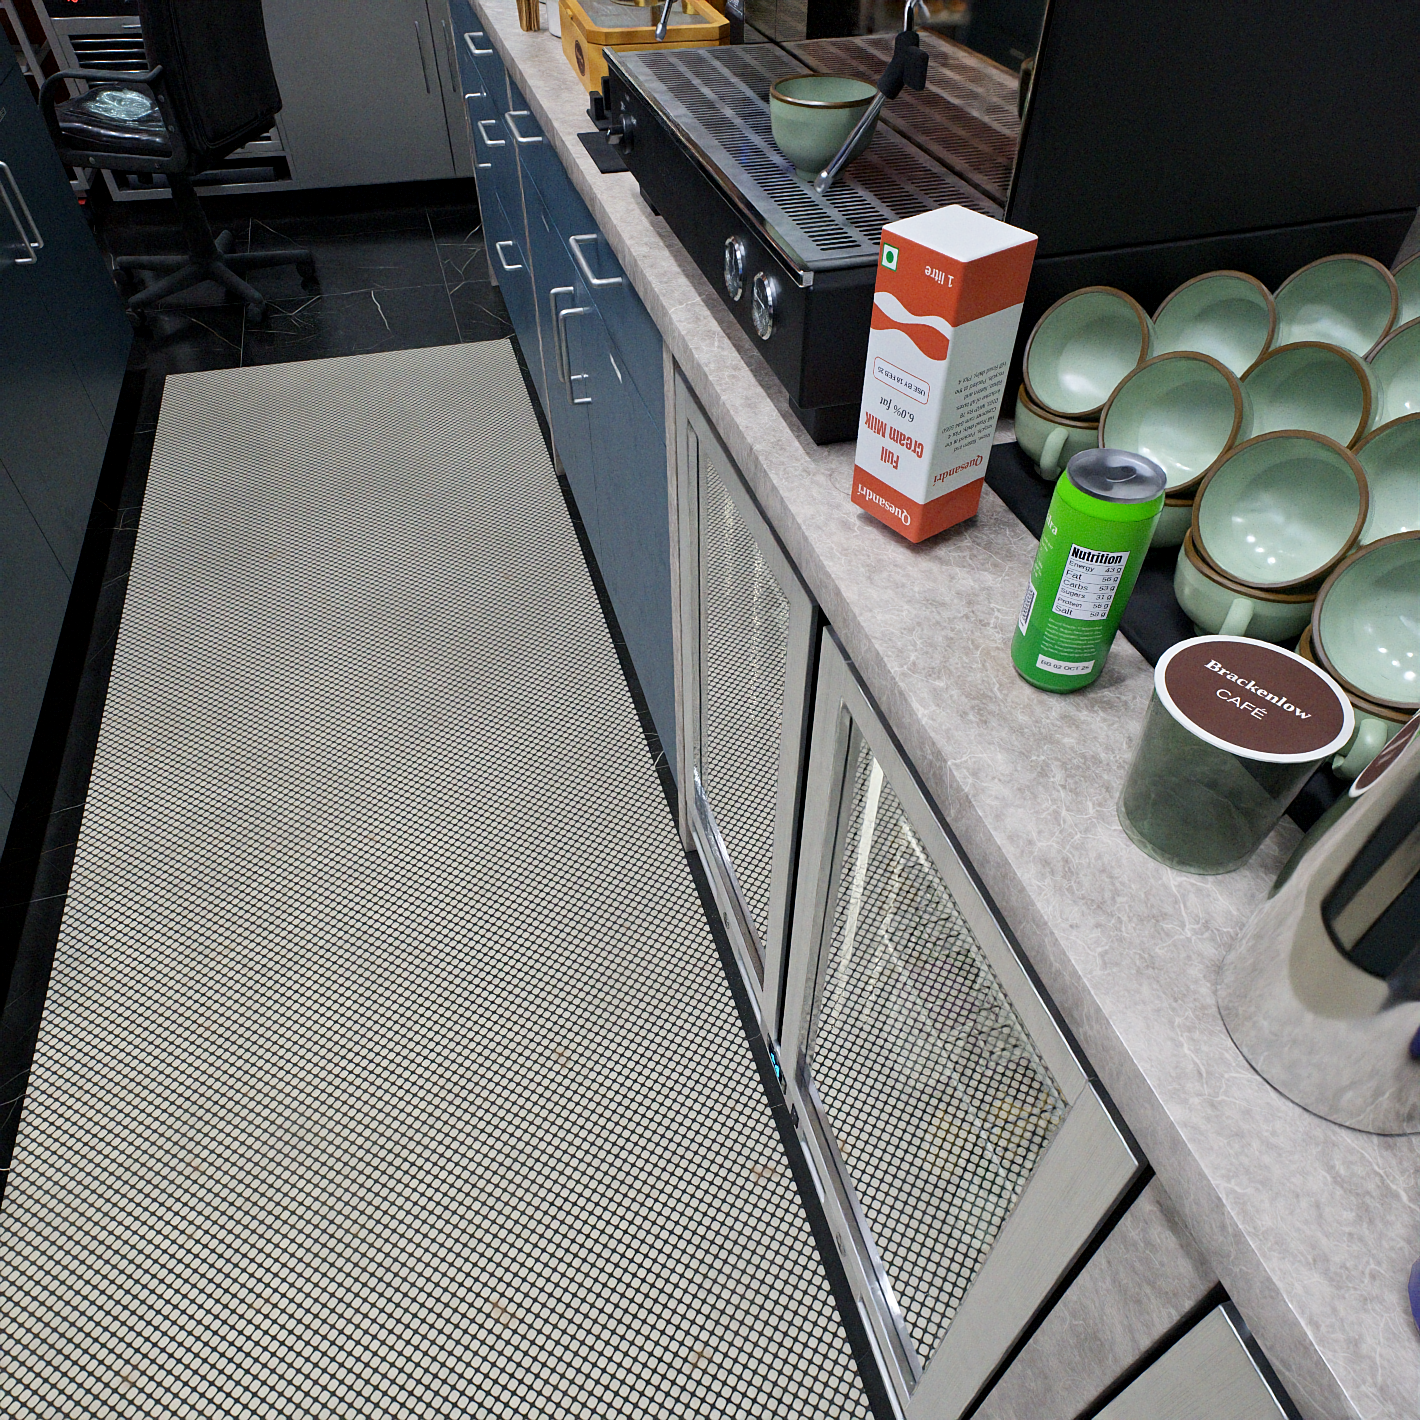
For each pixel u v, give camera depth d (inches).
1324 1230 16.42
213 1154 54.52
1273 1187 16.87
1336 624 22.56
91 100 119.26
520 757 75.21
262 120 122.97
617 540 72.21
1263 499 25.31
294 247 146.32
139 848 69.00
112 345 107.67
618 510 68.95
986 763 23.58
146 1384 47.27
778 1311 49.32
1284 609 23.75
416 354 122.37
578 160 55.00
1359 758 20.79
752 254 32.81
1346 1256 16.16
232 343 124.25
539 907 65.72
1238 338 31.28
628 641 77.15
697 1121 55.81
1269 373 28.61
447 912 65.41
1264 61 28.23
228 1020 60.01
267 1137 55.15
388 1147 54.76
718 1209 52.58
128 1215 52.39
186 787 72.91
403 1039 59.16
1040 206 29.13
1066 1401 25.61
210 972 62.27
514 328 118.79
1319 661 23.91
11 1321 49.12
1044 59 27.10
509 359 121.74
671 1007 60.69
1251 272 32.79
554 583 90.42
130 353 121.88
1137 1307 21.13
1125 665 26.07
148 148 113.68
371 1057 58.37
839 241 30.31
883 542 29.92
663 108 39.86
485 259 144.27
